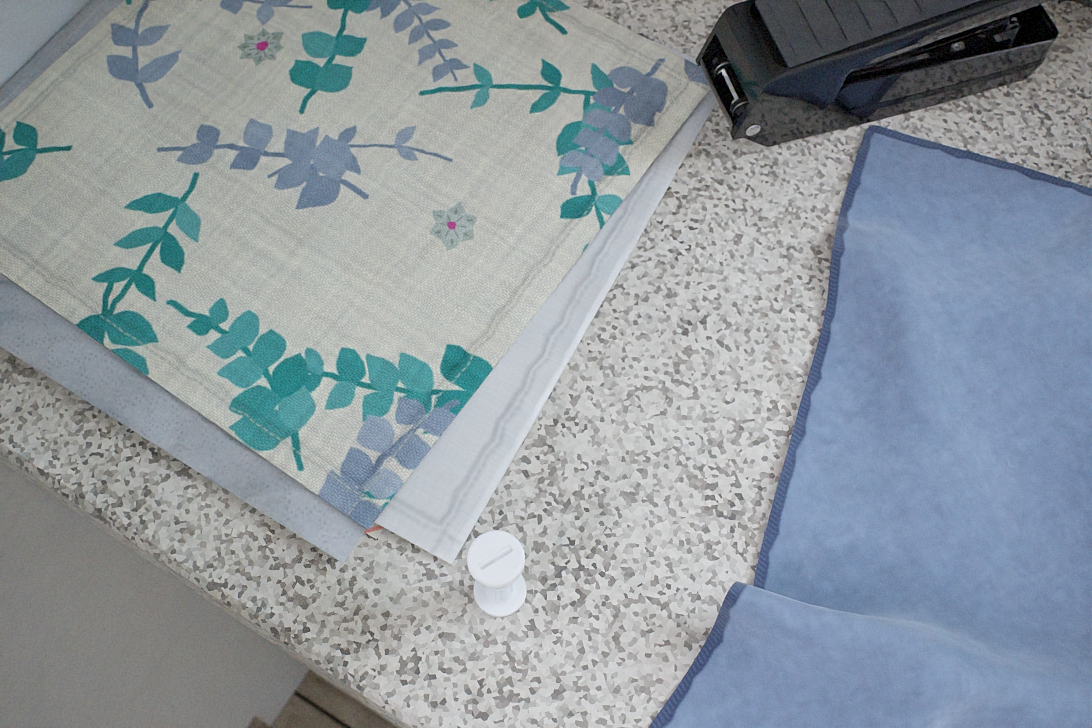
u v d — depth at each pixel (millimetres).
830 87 386
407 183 404
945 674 301
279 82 424
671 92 422
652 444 365
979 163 412
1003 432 361
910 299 372
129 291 384
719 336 382
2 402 372
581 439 366
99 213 397
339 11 439
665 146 414
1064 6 447
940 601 338
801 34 379
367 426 362
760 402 372
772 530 350
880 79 396
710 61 408
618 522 354
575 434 367
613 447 365
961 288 379
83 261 389
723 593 344
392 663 335
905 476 354
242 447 361
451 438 363
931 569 343
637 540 352
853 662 310
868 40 374
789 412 370
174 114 416
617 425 368
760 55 379
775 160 414
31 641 649
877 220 401
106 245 392
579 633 339
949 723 307
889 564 346
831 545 349
